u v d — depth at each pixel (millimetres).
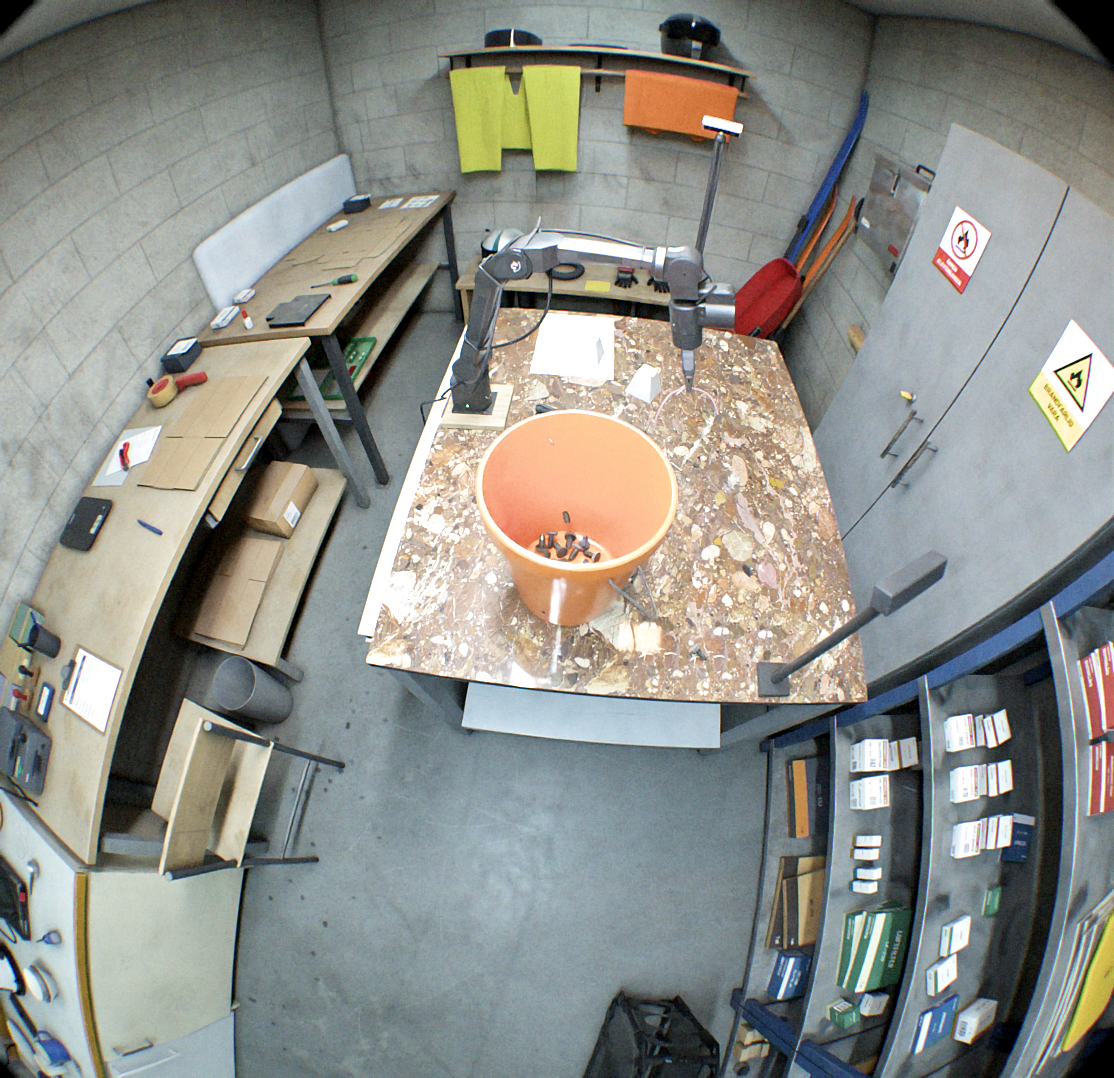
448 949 1137
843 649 747
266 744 1050
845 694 703
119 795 1081
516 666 745
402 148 1854
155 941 626
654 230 2179
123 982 433
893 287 862
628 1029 964
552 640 768
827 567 836
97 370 942
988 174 390
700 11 1000
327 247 1684
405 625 779
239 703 1416
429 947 1136
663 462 608
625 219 2151
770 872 1158
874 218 1067
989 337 546
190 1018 597
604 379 1104
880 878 800
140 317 1061
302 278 1528
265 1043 799
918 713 1131
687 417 1040
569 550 849
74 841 493
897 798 911
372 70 1404
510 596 808
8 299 495
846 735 1021
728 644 760
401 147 1848
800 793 1244
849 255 1662
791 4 802
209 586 1570
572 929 1186
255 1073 686
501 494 683
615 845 1339
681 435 1009
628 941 1156
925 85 665
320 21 1061
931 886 499
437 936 1161
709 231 2109
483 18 1170
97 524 894
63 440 866
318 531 1702
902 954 585
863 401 1074
